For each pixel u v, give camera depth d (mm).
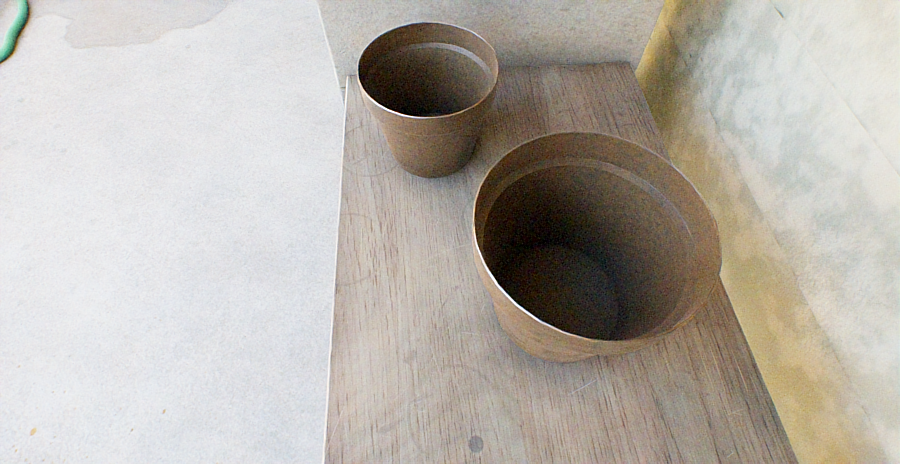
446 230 458
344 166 501
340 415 367
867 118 407
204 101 850
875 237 412
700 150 666
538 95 559
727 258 617
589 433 361
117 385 584
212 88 868
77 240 694
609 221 394
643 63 817
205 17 983
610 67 586
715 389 379
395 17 517
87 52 922
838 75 433
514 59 579
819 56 452
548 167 366
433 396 375
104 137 803
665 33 744
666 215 344
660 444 357
